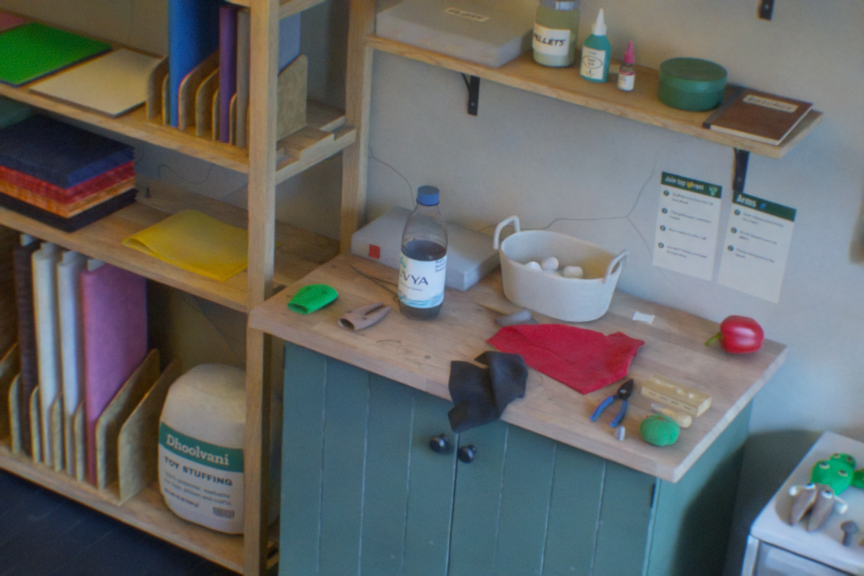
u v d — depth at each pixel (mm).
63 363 3935
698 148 3304
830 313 3292
